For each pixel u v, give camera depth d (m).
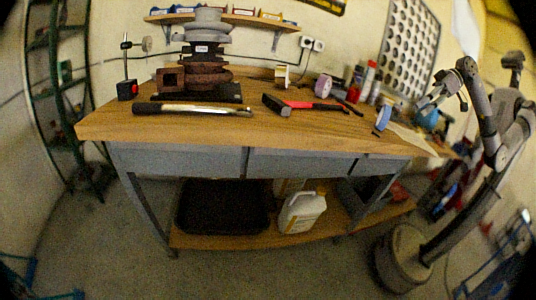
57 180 0.642
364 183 1.278
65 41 0.372
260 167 0.417
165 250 0.683
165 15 0.477
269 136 0.321
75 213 0.649
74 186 0.716
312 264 0.841
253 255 0.859
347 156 0.415
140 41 0.621
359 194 1.146
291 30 0.663
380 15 0.682
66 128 0.478
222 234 0.760
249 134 0.311
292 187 1.016
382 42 0.800
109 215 0.787
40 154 0.448
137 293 0.478
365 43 0.814
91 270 0.431
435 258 0.474
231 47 0.767
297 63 0.871
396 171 0.570
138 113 0.290
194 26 0.319
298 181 0.996
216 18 0.347
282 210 0.829
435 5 0.505
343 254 0.904
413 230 0.784
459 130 1.699
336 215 0.995
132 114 0.288
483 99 0.139
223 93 0.443
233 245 0.741
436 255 0.471
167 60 0.733
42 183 0.452
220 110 0.330
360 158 0.467
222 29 0.353
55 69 0.293
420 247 0.647
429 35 0.746
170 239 0.683
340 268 0.814
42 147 0.467
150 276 0.591
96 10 0.379
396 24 0.732
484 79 0.848
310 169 0.452
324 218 0.966
